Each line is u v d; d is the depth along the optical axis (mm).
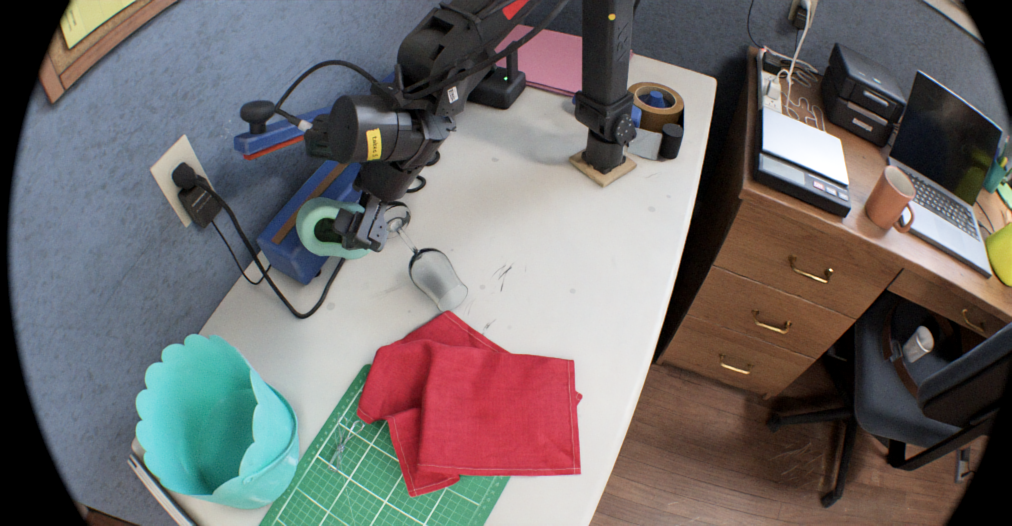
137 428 342
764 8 999
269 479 393
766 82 882
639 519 1036
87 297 374
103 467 400
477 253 649
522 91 885
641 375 535
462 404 504
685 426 1195
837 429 1129
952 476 903
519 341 565
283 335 565
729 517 1011
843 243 699
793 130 762
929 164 720
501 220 686
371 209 476
